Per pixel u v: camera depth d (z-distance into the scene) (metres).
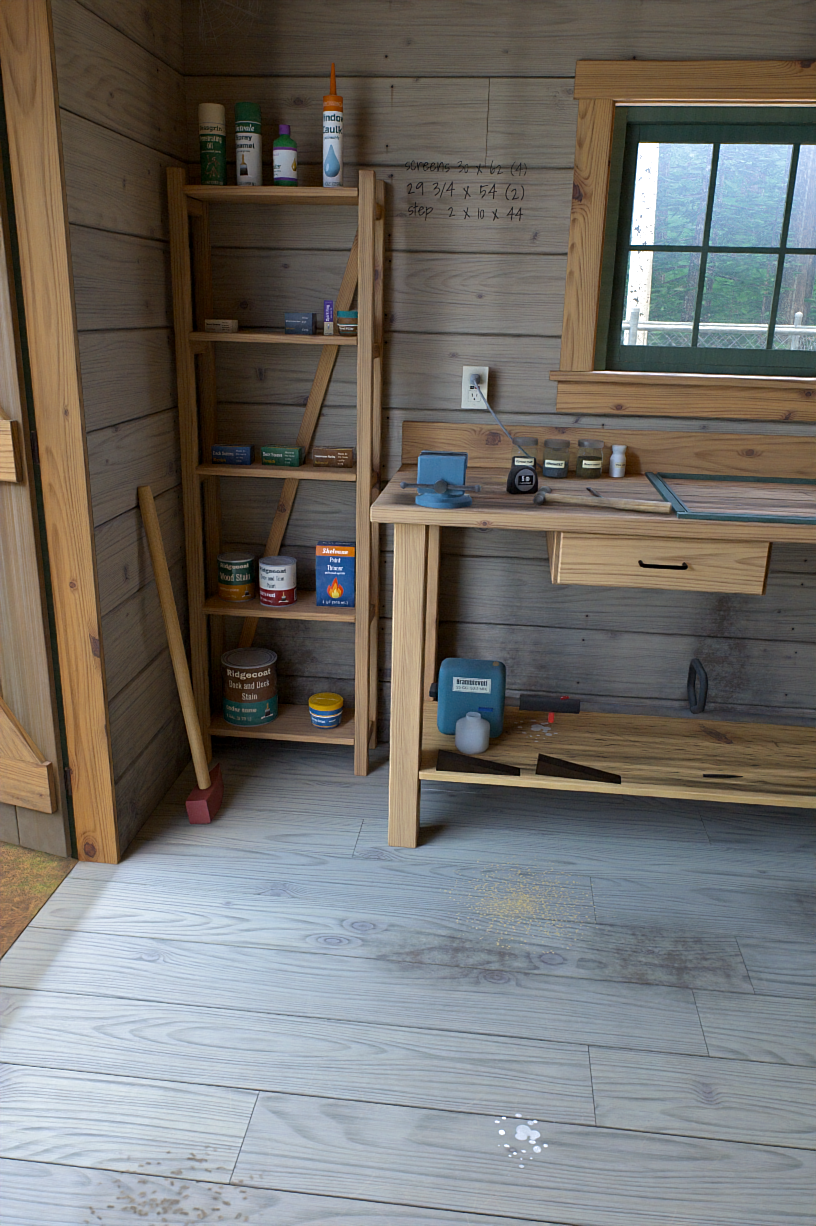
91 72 1.933
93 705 2.180
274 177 2.358
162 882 2.243
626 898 2.228
